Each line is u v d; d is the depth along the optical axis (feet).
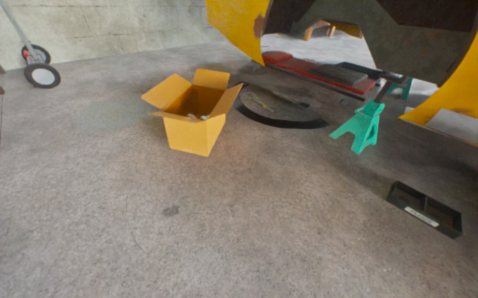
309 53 7.832
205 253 1.745
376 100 2.746
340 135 3.188
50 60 4.967
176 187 2.288
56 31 4.891
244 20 2.961
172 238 1.829
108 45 5.800
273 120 3.498
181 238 1.834
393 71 2.419
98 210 2.001
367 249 1.864
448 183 2.623
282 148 2.982
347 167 2.742
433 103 1.724
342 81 4.261
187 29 7.224
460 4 1.834
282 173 2.572
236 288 1.556
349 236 1.954
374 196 2.370
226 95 2.731
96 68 5.081
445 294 1.616
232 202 2.177
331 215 2.128
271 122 3.463
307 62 5.405
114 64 5.402
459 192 2.509
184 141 2.645
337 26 6.010
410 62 2.268
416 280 1.683
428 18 2.019
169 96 2.629
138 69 5.219
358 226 2.046
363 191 2.421
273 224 2.003
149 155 2.678
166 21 6.562
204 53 6.852
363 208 2.225
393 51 2.342
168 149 2.799
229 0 3.073
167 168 2.512
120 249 1.726
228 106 2.305
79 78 4.522
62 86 4.146
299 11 2.962
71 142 2.784
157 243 1.785
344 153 2.983
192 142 2.616
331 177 2.572
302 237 1.916
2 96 3.694
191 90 3.155
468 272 1.761
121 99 3.866
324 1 2.671
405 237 1.984
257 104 4.070
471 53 1.432
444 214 2.220
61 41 5.052
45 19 4.656
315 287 1.596
